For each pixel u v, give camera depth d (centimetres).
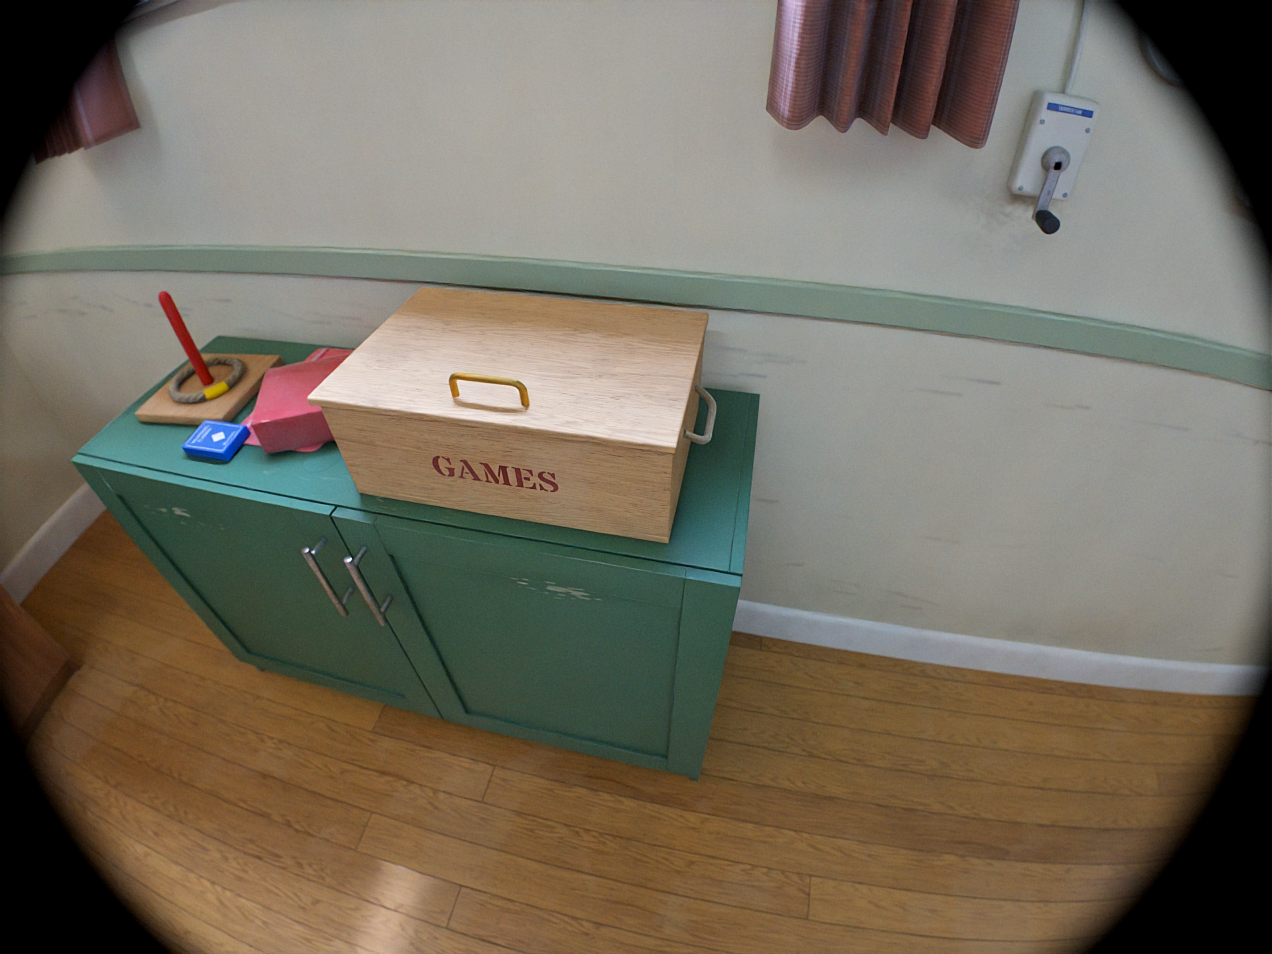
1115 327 79.5
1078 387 89.1
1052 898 102.8
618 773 127.6
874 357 94.5
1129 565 111.3
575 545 76.7
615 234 90.1
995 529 113.2
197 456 90.8
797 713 137.1
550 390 71.4
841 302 87.7
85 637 150.0
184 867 108.5
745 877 111.3
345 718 136.5
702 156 79.6
